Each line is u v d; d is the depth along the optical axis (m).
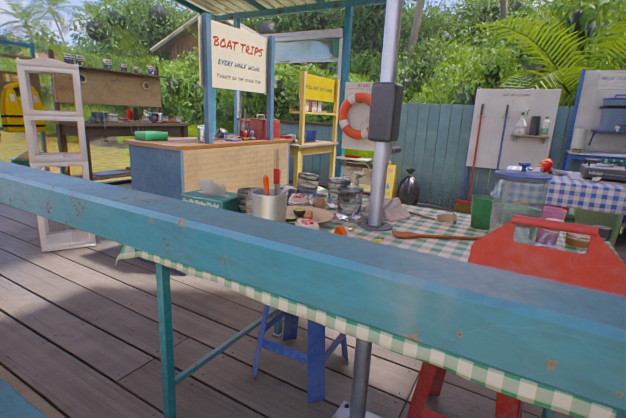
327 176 5.415
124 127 4.457
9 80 3.803
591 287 0.624
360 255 0.237
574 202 2.126
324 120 11.173
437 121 4.537
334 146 3.993
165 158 2.306
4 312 1.934
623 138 3.620
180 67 13.435
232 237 0.270
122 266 2.527
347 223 1.132
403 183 4.493
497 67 8.903
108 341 1.718
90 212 0.360
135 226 0.327
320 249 0.244
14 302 2.016
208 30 2.273
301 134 3.377
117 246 2.880
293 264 0.245
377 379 1.548
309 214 1.114
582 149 3.719
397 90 0.992
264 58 2.822
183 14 25.691
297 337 1.815
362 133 4.886
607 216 2.741
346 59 4.939
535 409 1.421
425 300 0.203
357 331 0.777
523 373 0.184
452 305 0.196
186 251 0.298
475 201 1.121
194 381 1.490
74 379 1.472
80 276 2.353
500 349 0.188
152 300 2.102
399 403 1.421
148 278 2.368
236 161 2.669
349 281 0.226
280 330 1.824
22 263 2.503
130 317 1.922
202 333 1.814
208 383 1.483
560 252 0.638
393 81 1.003
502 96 4.069
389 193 4.569
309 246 0.249
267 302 0.894
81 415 1.303
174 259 0.308
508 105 3.999
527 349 0.181
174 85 13.294
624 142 3.621
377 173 1.062
